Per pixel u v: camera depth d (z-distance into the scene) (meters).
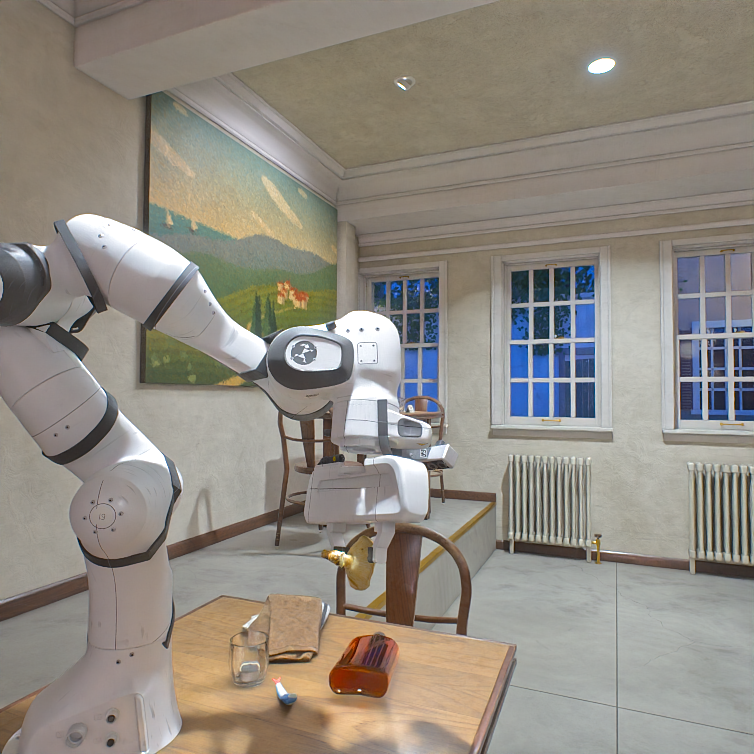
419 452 0.779
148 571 0.761
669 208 4.148
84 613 2.198
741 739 2.030
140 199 2.776
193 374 3.054
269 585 2.536
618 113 3.589
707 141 3.641
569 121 3.697
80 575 2.437
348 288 4.704
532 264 4.686
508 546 4.513
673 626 3.031
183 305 0.742
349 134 3.900
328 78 3.214
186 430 3.058
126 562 0.731
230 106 3.354
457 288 4.773
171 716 0.793
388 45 2.909
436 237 4.844
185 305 0.745
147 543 0.740
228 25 2.160
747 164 3.566
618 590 3.593
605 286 4.299
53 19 2.352
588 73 3.149
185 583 2.556
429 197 4.393
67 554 2.390
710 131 3.615
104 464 0.818
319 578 2.638
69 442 0.760
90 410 0.772
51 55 2.342
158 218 2.829
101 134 2.567
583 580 3.785
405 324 5.114
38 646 1.908
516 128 3.798
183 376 2.983
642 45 2.896
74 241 0.709
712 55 2.976
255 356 0.824
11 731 0.802
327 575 2.682
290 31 2.193
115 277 0.709
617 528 4.221
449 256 4.811
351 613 2.215
